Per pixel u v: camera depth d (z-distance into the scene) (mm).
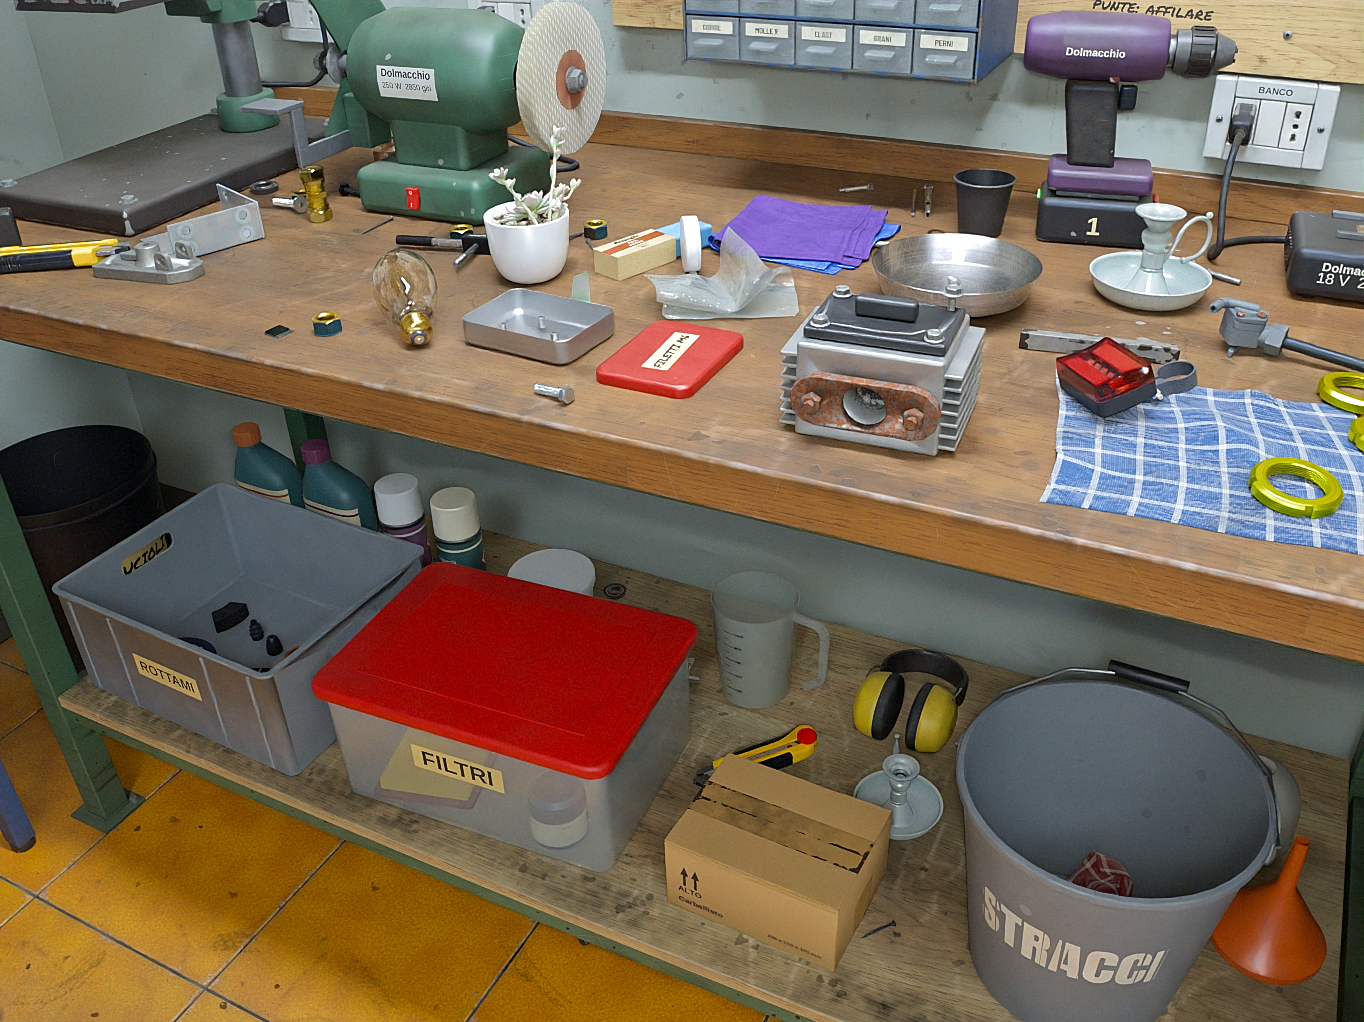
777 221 1226
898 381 807
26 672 2079
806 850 1239
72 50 1909
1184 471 799
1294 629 698
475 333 997
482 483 1974
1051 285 1085
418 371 970
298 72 1720
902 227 1227
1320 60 1112
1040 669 1652
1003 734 1213
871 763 1482
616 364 945
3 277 1199
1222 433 826
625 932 1278
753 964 1238
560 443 892
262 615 1772
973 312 990
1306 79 1143
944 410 808
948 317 831
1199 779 1177
